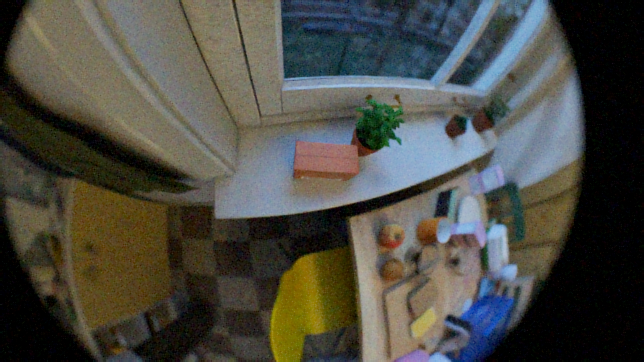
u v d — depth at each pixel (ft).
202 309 2.065
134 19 0.230
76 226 0.750
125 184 0.985
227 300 2.438
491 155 1.515
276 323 0.862
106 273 0.891
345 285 1.683
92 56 0.180
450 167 1.176
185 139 0.628
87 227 0.955
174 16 0.416
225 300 2.432
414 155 1.262
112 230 1.455
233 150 1.202
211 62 0.762
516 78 0.678
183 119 0.572
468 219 1.105
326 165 0.987
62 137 0.245
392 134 0.832
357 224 1.292
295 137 1.362
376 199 3.662
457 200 1.272
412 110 1.464
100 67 0.219
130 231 1.878
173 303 1.964
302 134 1.376
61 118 0.287
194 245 3.093
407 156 1.260
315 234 3.327
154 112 0.436
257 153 1.295
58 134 0.221
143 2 0.238
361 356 0.515
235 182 1.180
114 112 0.367
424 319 0.552
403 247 1.128
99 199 1.387
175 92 0.492
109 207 1.563
